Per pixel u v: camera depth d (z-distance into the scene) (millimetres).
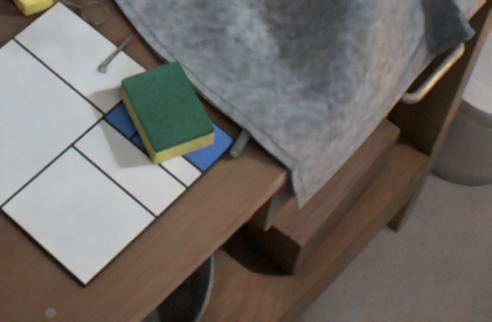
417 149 1735
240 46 1082
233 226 992
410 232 1916
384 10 1055
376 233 1756
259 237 1604
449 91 1611
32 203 991
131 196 996
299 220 1562
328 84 1039
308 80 1052
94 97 1058
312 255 1627
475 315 1818
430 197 1958
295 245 1545
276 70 1075
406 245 1901
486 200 1952
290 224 1558
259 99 1043
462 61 1555
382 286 1855
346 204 1629
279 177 1012
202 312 1483
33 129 1037
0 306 936
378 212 1669
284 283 1601
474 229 1917
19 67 1078
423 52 1118
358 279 1864
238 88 1061
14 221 980
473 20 1494
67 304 937
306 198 1106
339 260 1648
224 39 1085
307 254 1603
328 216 1569
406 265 1878
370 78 1056
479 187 1968
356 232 1649
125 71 1076
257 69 1075
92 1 1131
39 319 929
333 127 1032
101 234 973
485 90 1805
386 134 1646
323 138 1030
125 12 1115
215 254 1630
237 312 1575
